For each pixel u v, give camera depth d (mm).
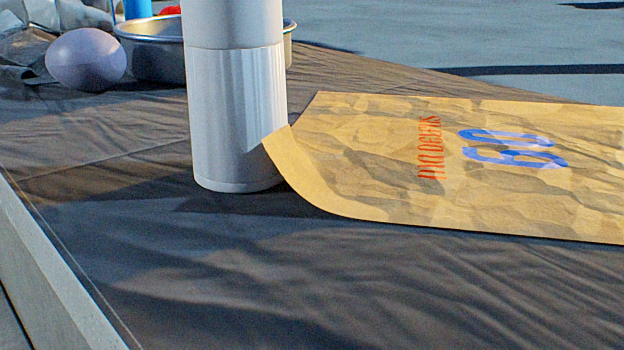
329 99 466
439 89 504
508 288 210
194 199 283
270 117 280
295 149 296
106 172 317
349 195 285
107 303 200
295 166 281
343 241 243
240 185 285
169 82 508
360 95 475
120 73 479
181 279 215
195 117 280
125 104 454
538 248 238
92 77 462
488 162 330
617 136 376
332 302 201
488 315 194
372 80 538
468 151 347
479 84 523
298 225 257
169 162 332
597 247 238
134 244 240
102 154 344
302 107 447
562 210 269
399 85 519
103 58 459
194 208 273
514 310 197
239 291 207
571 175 311
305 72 572
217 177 285
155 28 627
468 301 202
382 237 246
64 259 228
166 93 489
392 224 258
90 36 459
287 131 293
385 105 449
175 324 189
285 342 181
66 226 256
